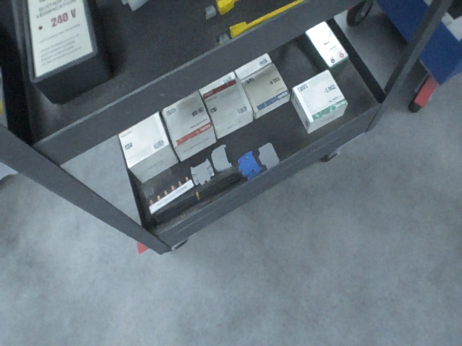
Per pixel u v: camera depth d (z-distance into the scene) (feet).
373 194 2.642
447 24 2.301
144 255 2.641
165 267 2.590
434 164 2.683
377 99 2.196
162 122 2.098
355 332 2.301
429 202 2.577
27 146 0.845
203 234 2.657
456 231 2.479
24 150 0.851
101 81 1.042
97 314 2.511
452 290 2.338
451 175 2.637
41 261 2.705
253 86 2.255
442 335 2.244
